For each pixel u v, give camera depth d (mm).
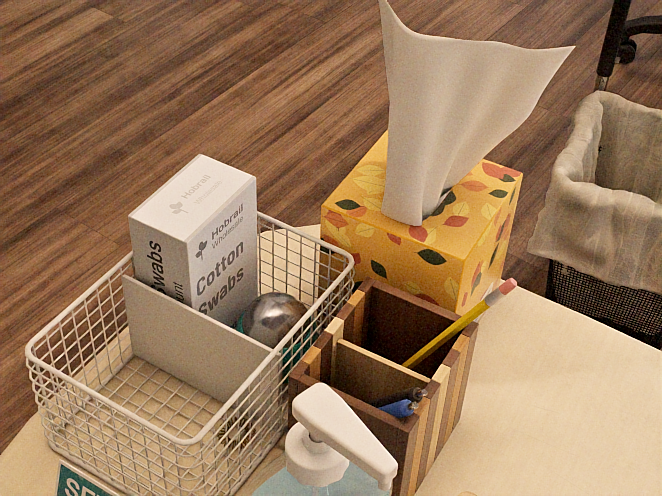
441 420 683
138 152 2153
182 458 712
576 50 2515
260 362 686
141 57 2421
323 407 490
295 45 2484
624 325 1790
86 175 2091
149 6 2596
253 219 738
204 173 717
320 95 2332
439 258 696
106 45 2454
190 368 741
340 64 2429
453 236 703
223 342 696
